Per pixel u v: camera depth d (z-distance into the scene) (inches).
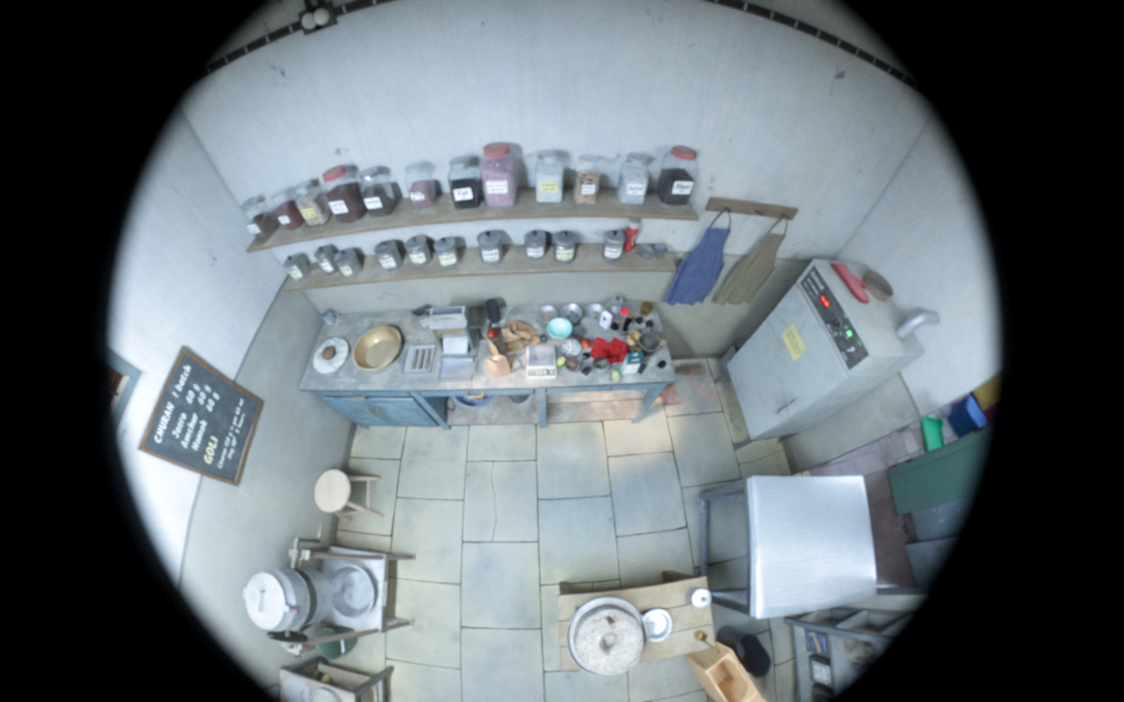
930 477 62.78
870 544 46.86
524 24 31.57
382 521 79.32
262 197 47.23
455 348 69.83
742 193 54.61
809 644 52.06
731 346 105.04
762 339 76.56
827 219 57.96
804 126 41.23
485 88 38.91
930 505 59.95
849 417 64.74
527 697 54.70
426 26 30.23
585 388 72.71
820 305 55.45
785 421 68.69
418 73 35.67
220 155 37.38
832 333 52.47
